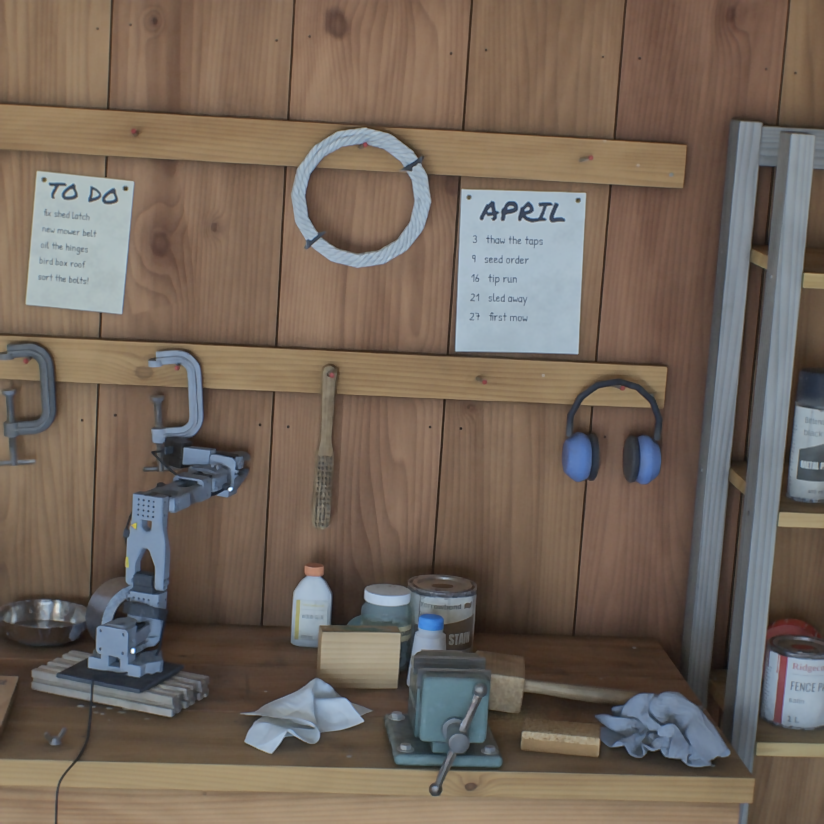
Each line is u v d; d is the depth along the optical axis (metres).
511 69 3.361
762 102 3.412
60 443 3.408
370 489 3.475
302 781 2.873
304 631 3.387
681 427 3.508
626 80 3.383
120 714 3.028
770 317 3.127
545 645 3.491
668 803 2.961
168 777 2.853
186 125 3.306
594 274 3.441
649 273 3.450
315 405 3.438
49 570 3.448
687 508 3.537
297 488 3.462
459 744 2.806
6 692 3.032
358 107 3.348
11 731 2.931
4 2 3.262
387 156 3.347
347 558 3.495
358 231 3.388
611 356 3.472
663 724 3.038
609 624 3.564
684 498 3.533
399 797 2.919
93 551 3.449
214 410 3.422
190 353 3.378
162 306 3.380
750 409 3.514
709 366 3.474
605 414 3.490
